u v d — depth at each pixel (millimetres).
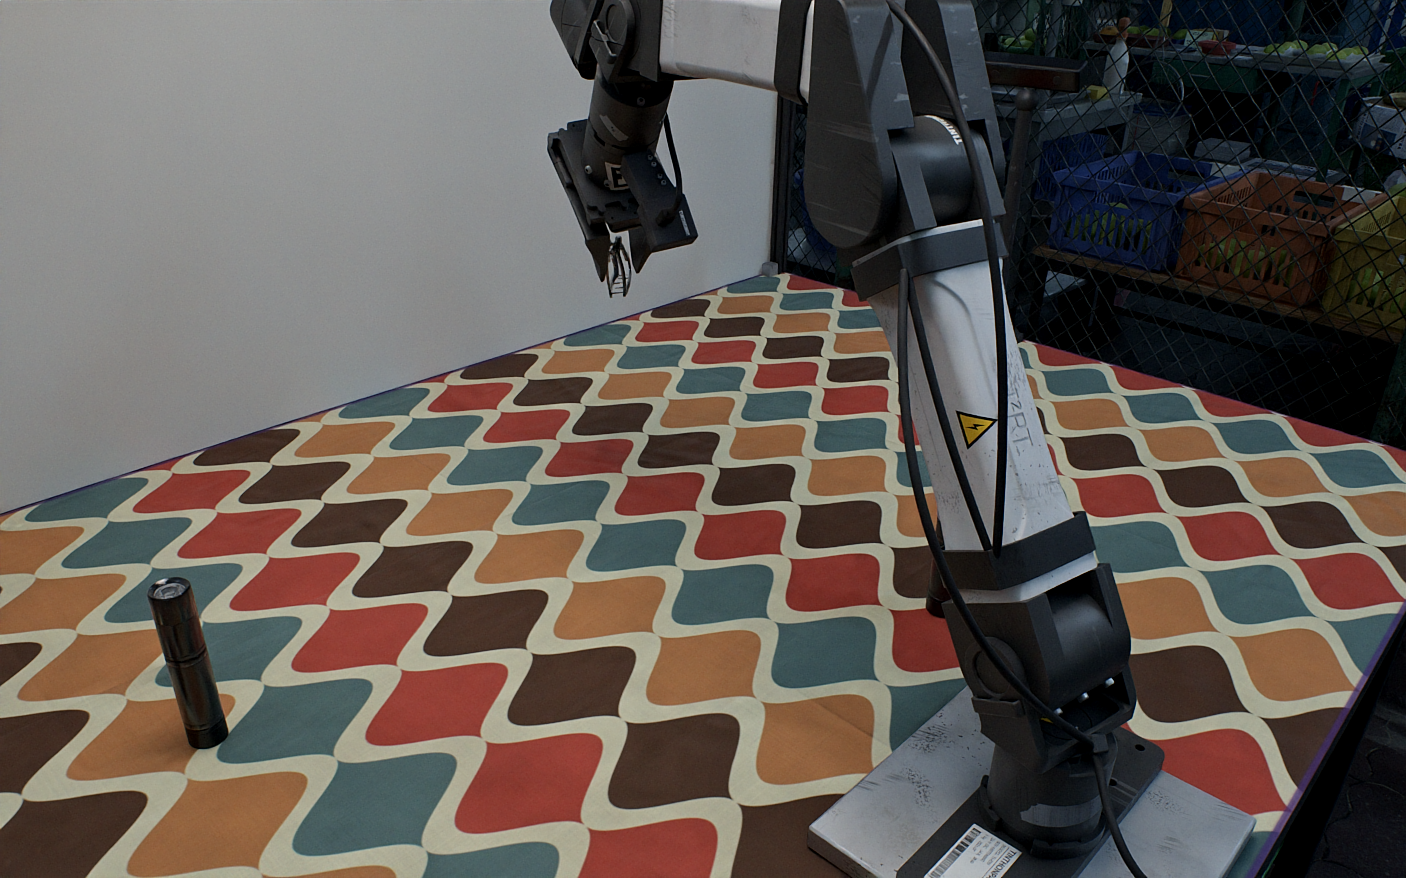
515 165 1183
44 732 657
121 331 927
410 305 1141
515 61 1139
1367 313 2401
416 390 1157
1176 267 2740
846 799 602
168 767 634
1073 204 2893
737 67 616
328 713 683
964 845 560
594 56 764
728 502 944
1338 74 4397
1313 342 3475
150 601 599
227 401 1023
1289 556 878
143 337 943
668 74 695
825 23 513
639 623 778
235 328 1005
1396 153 4292
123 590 801
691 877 571
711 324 1371
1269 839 598
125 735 658
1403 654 1949
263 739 659
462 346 1209
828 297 1480
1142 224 2956
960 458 510
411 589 812
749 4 593
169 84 890
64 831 585
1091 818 550
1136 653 756
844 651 752
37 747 645
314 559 848
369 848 583
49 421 905
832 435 1074
